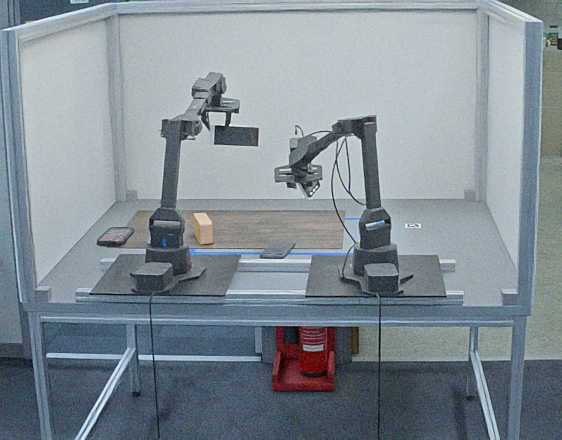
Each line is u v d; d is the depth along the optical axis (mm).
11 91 2782
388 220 2990
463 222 3663
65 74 3357
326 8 3817
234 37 3909
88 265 3255
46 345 4825
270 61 3922
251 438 3884
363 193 4021
